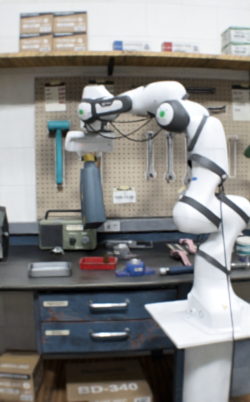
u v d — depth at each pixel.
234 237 1.279
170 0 2.265
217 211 1.250
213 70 2.328
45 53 1.971
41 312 1.607
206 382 1.280
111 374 2.014
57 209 2.140
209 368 1.274
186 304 1.454
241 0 2.308
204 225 1.243
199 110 1.352
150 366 2.242
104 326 1.640
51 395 1.923
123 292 1.635
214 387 1.281
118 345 1.653
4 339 2.338
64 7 2.206
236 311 1.220
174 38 2.288
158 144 2.312
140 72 2.286
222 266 1.269
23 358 1.971
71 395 1.805
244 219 1.283
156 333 1.666
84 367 2.085
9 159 2.252
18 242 2.272
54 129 2.200
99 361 2.305
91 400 1.770
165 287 1.774
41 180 2.262
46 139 2.245
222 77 2.337
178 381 1.709
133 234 2.336
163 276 1.675
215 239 1.304
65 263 1.791
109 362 2.145
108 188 2.305
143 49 2.089
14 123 2.237
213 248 1.275
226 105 2.334
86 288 1.633
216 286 1.268
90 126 1.678
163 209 2.348
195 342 1.145
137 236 2.340
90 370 2.054
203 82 2.308
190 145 1.288
